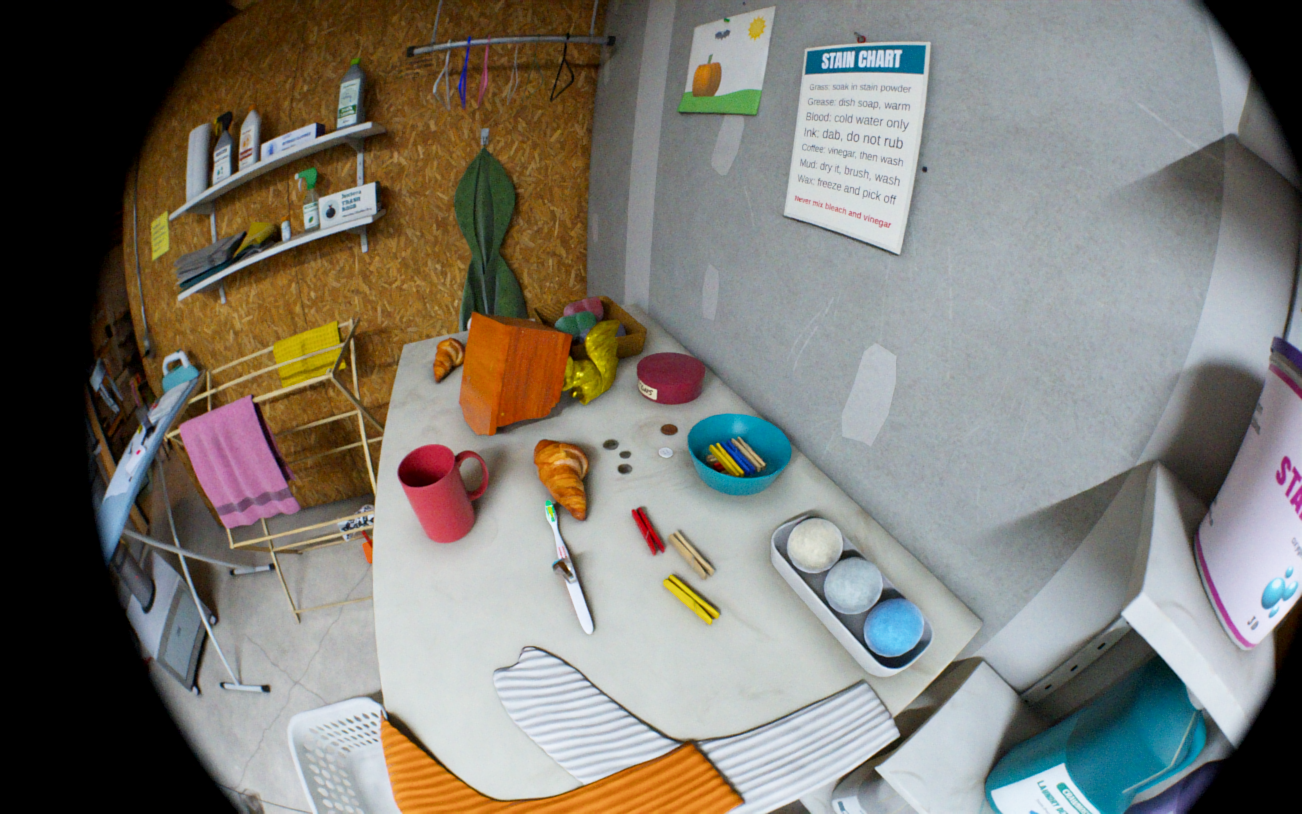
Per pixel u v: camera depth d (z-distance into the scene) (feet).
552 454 1.714
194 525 2.424
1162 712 0.262
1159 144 0.432
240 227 2.000
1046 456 1.051
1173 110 0.322
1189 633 0.219
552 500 1.711
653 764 0.832
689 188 2.613
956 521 1.415
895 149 1.260
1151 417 0.691
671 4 2.202
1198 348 0.510
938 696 1.504
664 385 2.365
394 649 0.939
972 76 0.893
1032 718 0.934
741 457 1.984
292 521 3.771
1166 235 0.531
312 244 2.866
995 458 1.236
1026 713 0.965
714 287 2.611
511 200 3.974
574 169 4.340
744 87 1.878
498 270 4.326
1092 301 0.823
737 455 2.003
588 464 1.832
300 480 3.858
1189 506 0.479
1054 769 0.493
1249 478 0.219
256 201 2.034
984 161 1.004
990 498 1.268
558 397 2.103
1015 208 0.971
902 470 1.634
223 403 2.579
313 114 2.040
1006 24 0.669
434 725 0.767
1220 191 0.291
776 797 0.758
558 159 4.167
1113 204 0.664
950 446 1.406
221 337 2.306
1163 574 0.342
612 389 2.519
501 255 4.258
